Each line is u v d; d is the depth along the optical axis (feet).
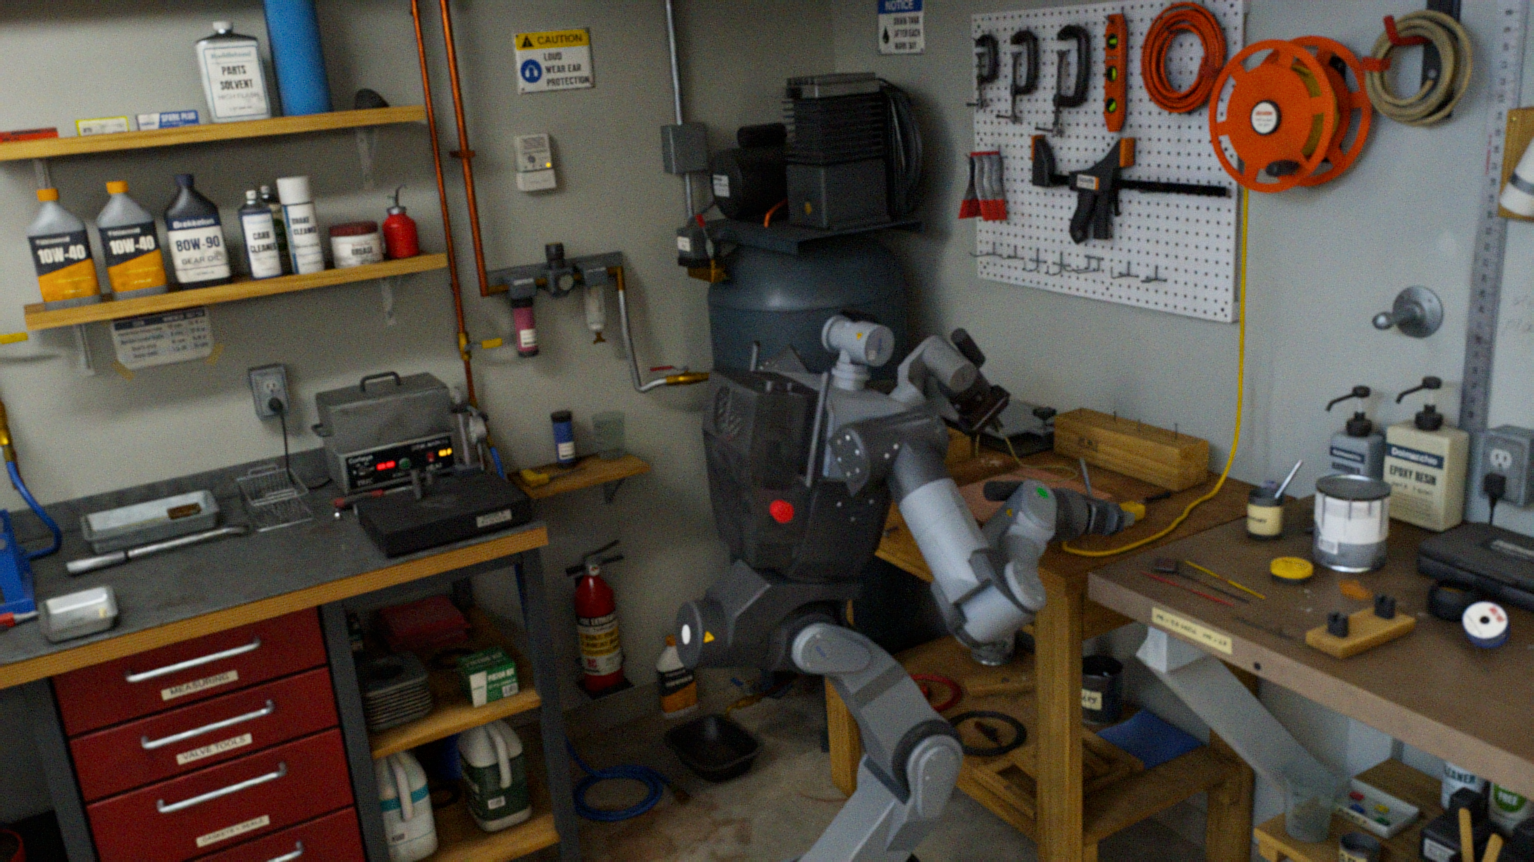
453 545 8.338
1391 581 6.440
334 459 9.433
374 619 10.473
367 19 9.426
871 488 6.277
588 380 10.958
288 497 8.907
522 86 10.107
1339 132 7.150
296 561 8.273
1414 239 7.031
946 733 7.523
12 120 8.461
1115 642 9.852
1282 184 7.177
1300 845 6.976
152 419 9.295
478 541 8.375
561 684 11.484
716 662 6.844
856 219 10.103
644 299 11.053
